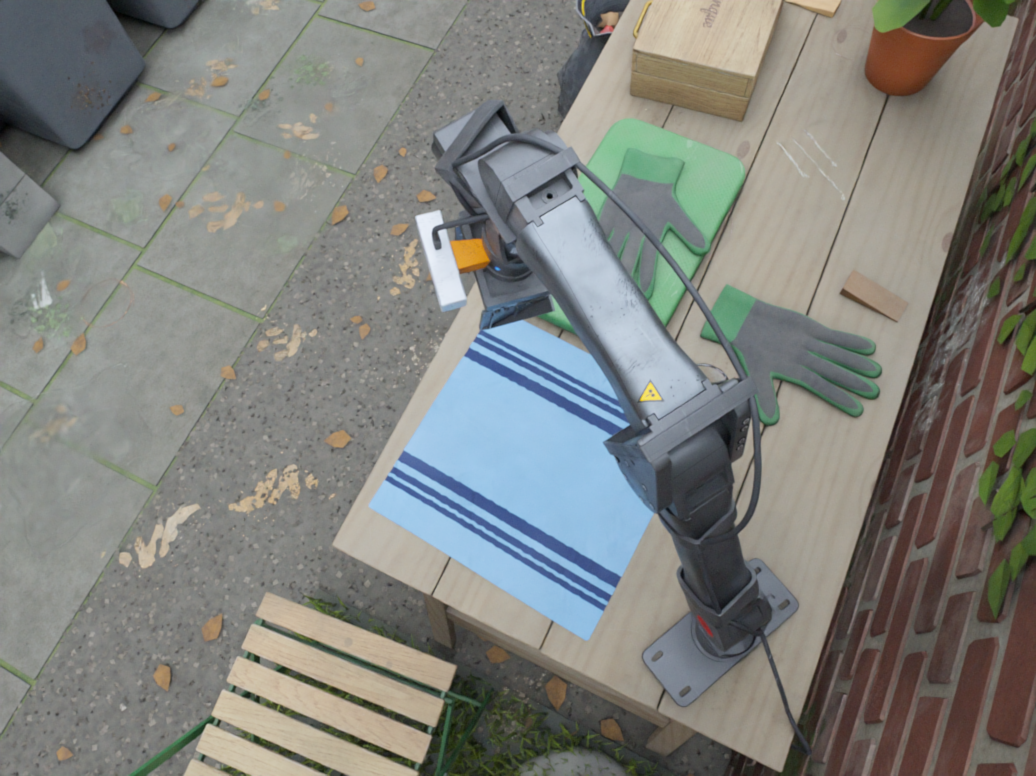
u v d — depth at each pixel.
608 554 0.910
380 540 0.944
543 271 0.544
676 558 0.903
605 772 1.436
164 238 2.071
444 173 0.601
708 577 0.648
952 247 1.374
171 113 2.241
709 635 0.776
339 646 1.179
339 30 2.305
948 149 1.081
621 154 1.095
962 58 1.140
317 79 2.236
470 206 0.638
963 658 0.709
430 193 2.039
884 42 1.051
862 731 0.879
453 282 0.677
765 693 0.840
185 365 1.917
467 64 2.209
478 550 0.926
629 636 0.875
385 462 0.981
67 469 1.839
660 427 0.515
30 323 2.008
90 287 2.034
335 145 2.138
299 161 2.129
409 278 1.955
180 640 1.663
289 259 2.009
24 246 2.088
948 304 1.253
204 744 1.141
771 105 1.138
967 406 0.969
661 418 0.525
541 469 0.955
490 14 2.277
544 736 1.520
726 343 0.516
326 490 1.763
